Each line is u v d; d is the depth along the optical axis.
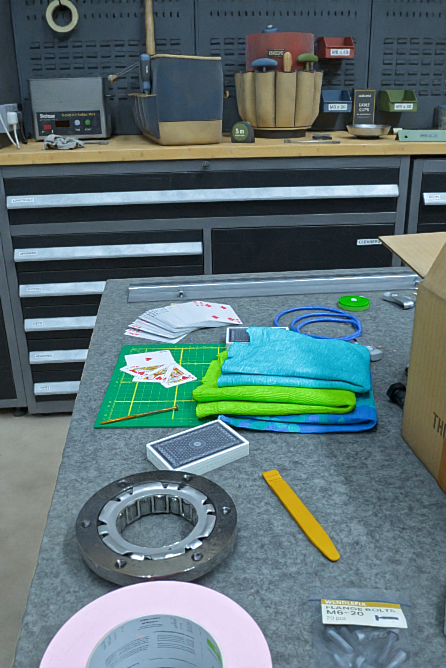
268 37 1.997
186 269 2.065
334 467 0.595
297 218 2.028
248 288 1.090
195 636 0.372
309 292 1.065
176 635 0.379
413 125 2.447
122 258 2.033
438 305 0.540
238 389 0.677
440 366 0.545
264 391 0.670
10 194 1.922
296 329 0.894
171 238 2.020
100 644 0.354
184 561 0.447
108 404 0.711
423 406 0.584
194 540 0.470
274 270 2.092
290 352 0.752
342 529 0.512
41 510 1.768
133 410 0.697
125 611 0.375
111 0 2.186
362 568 0.471
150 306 1.021
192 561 0.447
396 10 2.275
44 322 2.079
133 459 0.612
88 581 0.462
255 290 1.079
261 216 2.016
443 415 0.546
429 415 0.573
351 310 0.986
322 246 2.073
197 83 1.885
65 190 1.932
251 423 0.656
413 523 0.517
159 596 0.386
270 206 2.006
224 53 2.361
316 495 0.555
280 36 1.986
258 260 2.074
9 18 2.157
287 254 2.074
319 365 0.715
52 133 2.168
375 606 0.426
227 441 0.615
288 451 0.622
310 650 0.402
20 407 2.279
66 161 1.885
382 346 0.857
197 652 0.376
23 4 2.166
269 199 1.968
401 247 0.636
